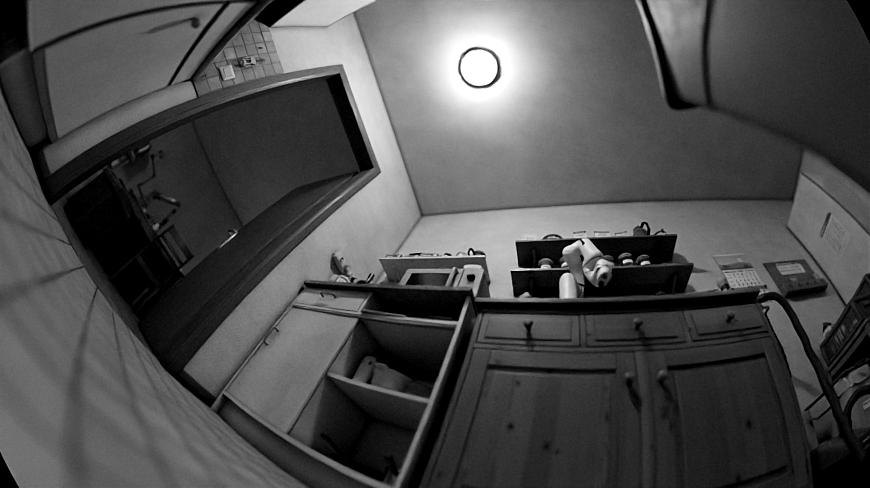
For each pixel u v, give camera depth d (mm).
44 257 154
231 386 980
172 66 606
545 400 677
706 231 1480
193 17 429
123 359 302
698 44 257
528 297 1043
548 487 472
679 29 288
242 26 646
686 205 1799
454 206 2772
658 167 1823
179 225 3259
